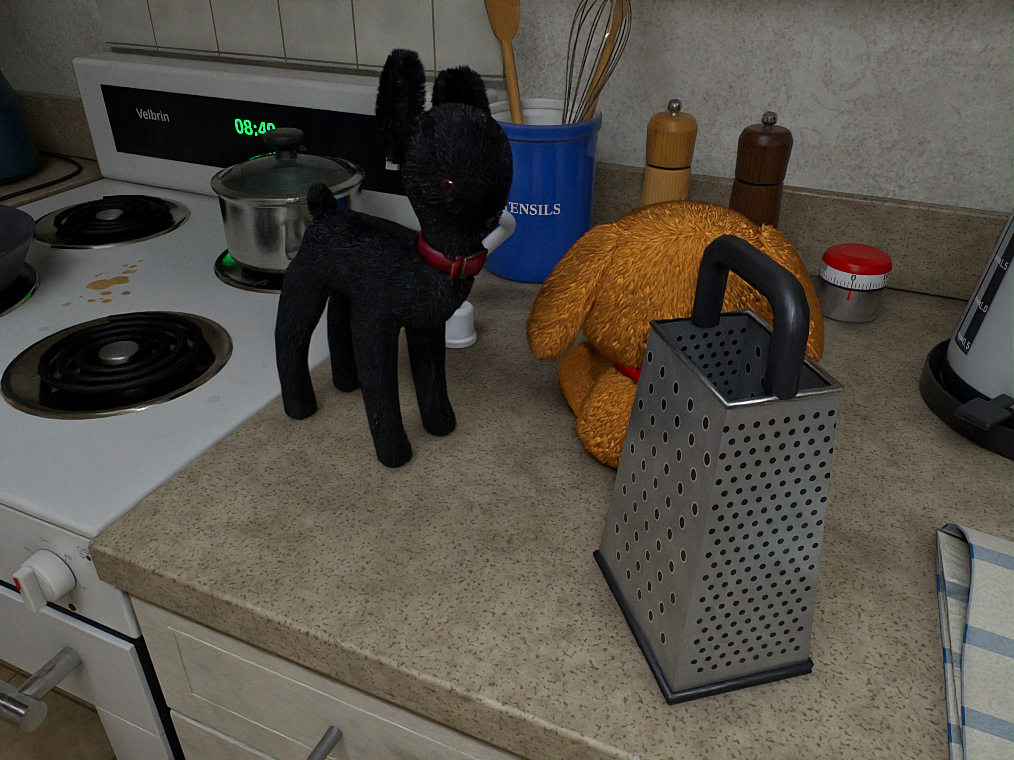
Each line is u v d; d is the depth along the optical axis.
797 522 0.359
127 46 1.098
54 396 0.638
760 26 0.774
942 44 0.720
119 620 0.555
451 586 0.458
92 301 0.794
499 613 0.441
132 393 0.645
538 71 0.887
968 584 0.446
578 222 0.803
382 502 0.522
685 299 0.469
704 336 0.397
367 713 0.472
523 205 0.780
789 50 0.774
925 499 0.526
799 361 0.316
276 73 0.966
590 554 0.481
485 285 0.819
